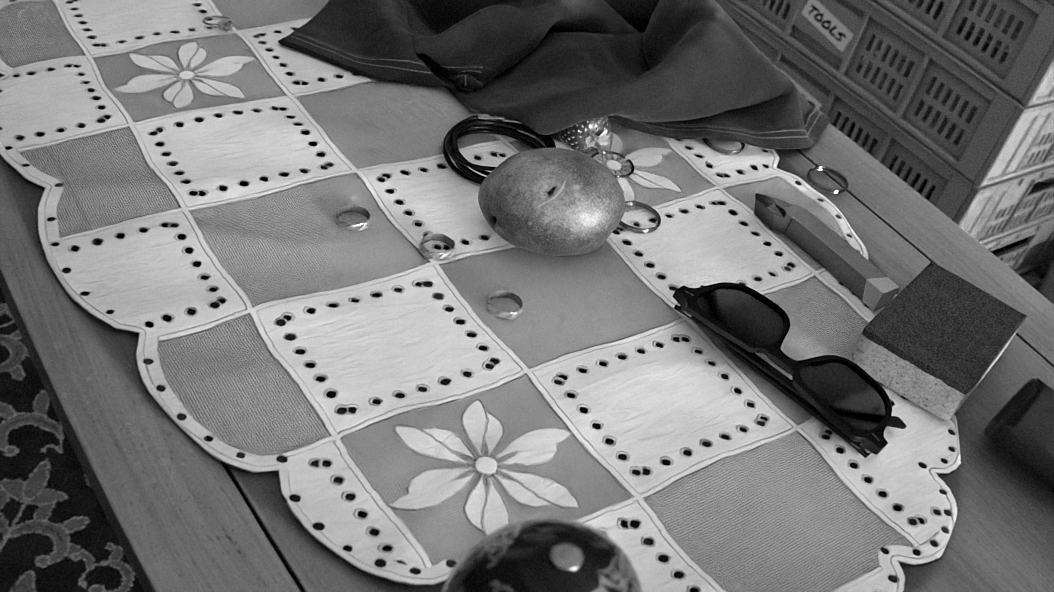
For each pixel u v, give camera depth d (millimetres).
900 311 646
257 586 467
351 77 770
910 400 630
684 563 518
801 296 686
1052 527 584
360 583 480
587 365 605
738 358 630
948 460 603
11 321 1185
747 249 711
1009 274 757
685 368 617
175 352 558
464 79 769
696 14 789
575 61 785
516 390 582
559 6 785
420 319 605
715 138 788
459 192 699
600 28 816
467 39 779
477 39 782
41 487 1036
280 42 781
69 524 1013
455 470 533
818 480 579
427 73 773
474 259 657
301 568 480
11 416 1090
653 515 535
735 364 630
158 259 600
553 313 636
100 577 979
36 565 971
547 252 646
